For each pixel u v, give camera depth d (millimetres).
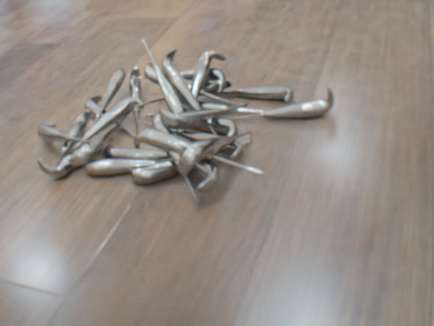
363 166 695
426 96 810
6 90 1125
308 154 745
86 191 763
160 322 529
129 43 1239
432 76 859
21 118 1000
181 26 1275
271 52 1062
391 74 894
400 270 525
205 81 931
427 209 595
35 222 716
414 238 560
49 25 1454
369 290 511
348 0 1228
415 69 891
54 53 1266
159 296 562
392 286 508
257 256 590
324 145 756
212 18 1285
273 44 1093
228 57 1078
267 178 715
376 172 678
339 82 906
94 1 1574
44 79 1142
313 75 946
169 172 749
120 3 1513
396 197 627
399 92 838
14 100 1075
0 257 660
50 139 865
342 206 635
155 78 907
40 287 602
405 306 482
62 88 1087
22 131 954
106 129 843
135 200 725
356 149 731
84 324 542
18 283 613
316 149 751
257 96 903
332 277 539
